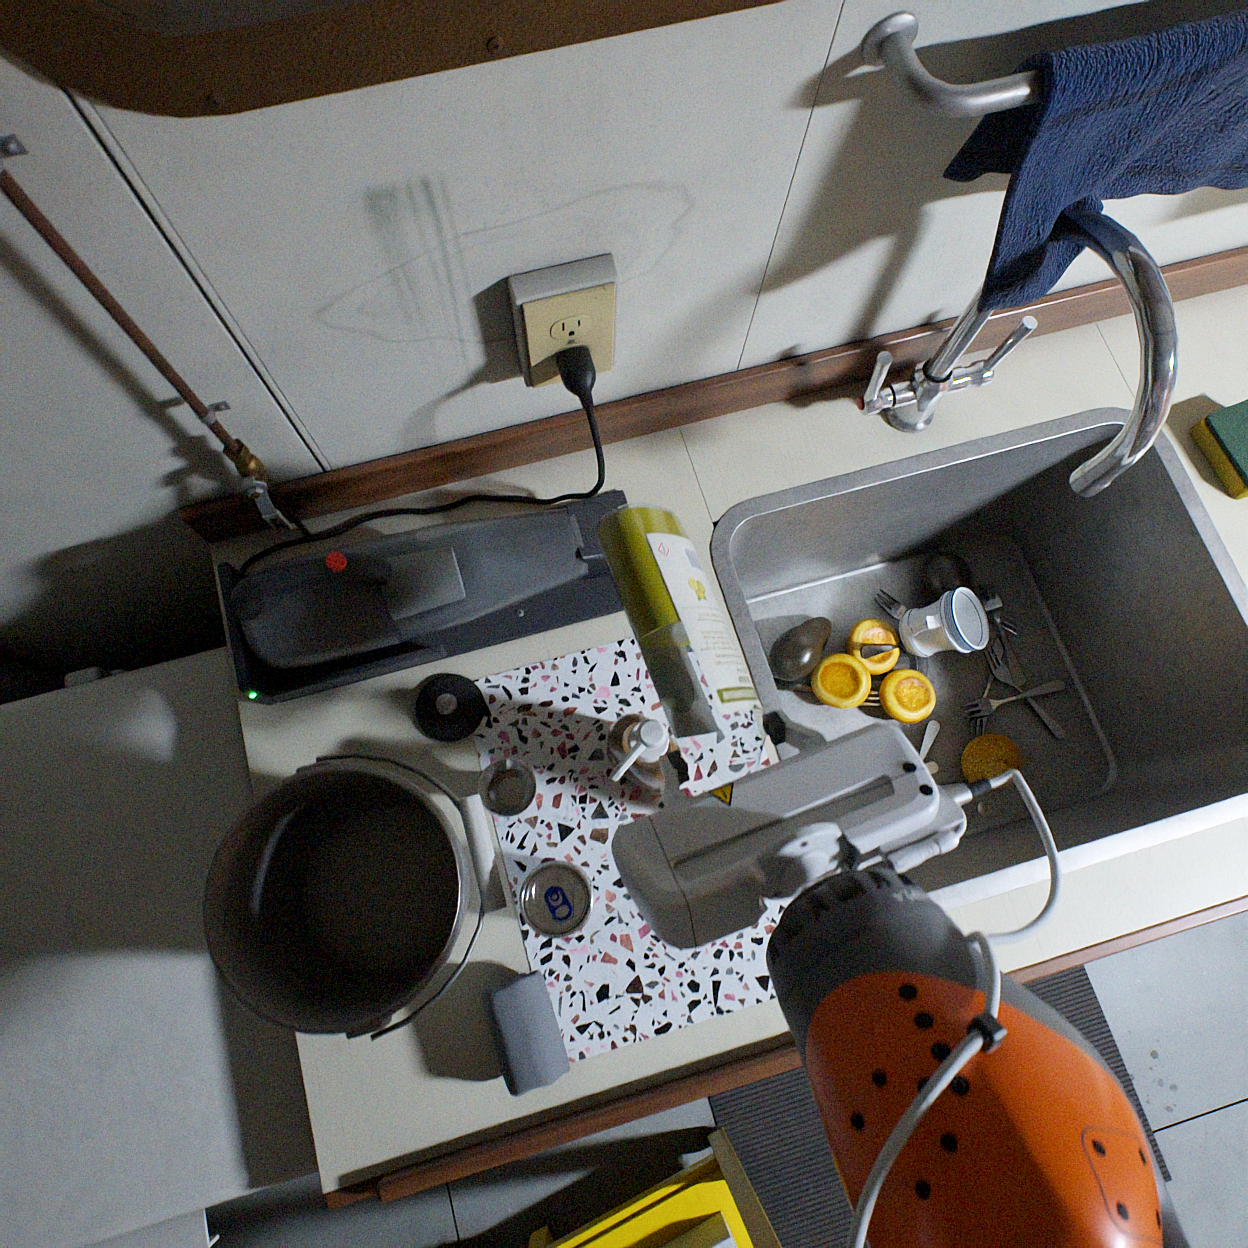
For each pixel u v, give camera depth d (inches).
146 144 18.58
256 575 28.63
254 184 20.28
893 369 37.65
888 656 45.12
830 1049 15.95
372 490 34.81
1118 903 31.92
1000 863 33.50
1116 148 22.75
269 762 32.91
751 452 36.89
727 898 19.17
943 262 31.72
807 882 20.50
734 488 36.40
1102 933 31.62
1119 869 32.26
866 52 21.47
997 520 46.67
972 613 44.82
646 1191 55.89
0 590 35.16
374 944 30.96
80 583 36.51
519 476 36.41
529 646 34.34
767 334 33.04
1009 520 46.81
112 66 16.57
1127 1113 14.40
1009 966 31.25
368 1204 59.53
